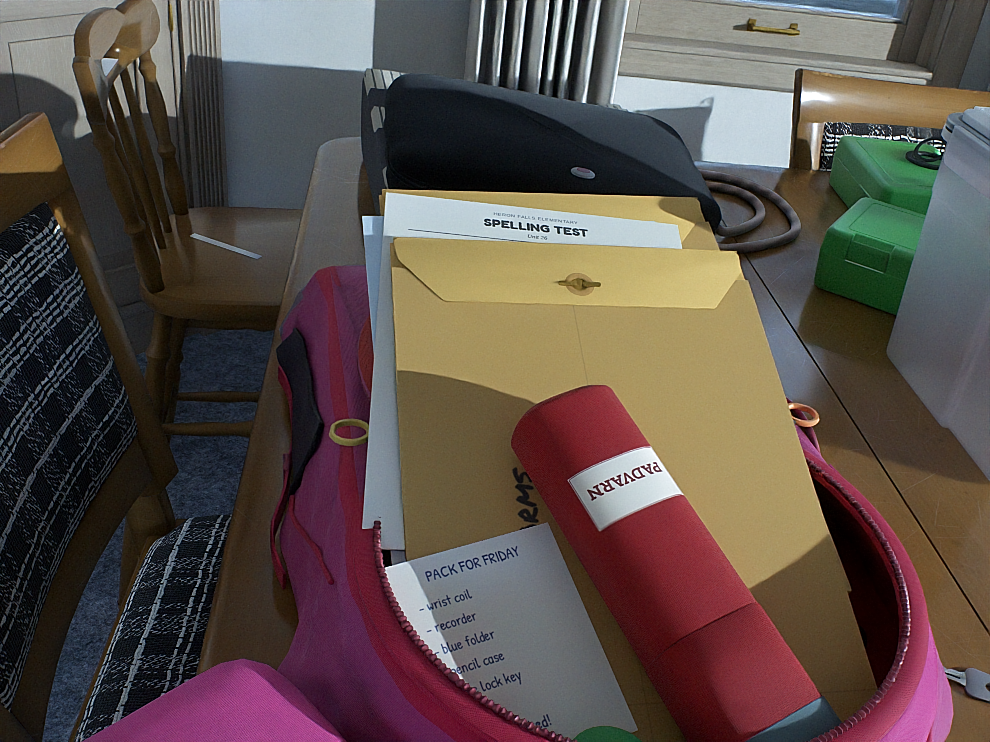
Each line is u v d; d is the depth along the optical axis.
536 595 0.470
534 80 1.843
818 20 1.999
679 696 0.422
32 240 0.813
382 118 1.024
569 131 0.955
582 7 1.855
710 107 2.030
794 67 1.978
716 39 2.015
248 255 1.402
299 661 0.476
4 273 0.768
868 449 0.748
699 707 0.414
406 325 0.553
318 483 0.556
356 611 0.457
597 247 0.614
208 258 1.383
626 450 0.478
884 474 0.722
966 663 0.569
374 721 0.428
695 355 0.577
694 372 0.569
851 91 1.302
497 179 0.856
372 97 1.057
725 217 1.118
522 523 0.493
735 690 0.414
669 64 1.964
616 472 0.468
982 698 0.544
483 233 0.626
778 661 0.426
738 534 0.510
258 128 2.021
